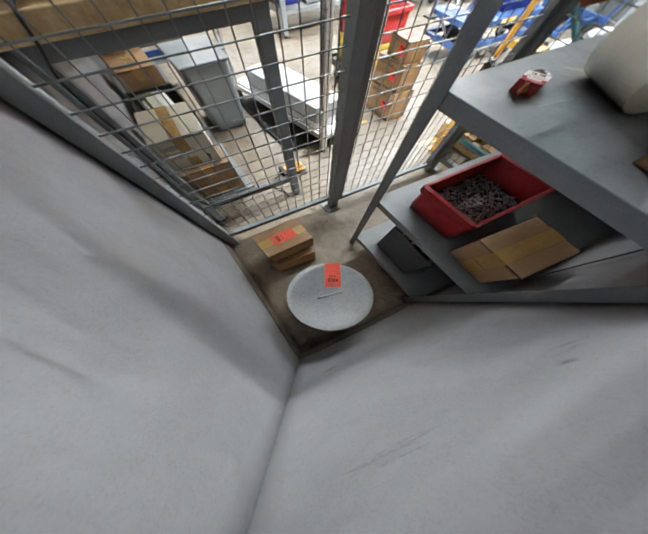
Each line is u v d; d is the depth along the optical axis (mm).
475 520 146
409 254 801
